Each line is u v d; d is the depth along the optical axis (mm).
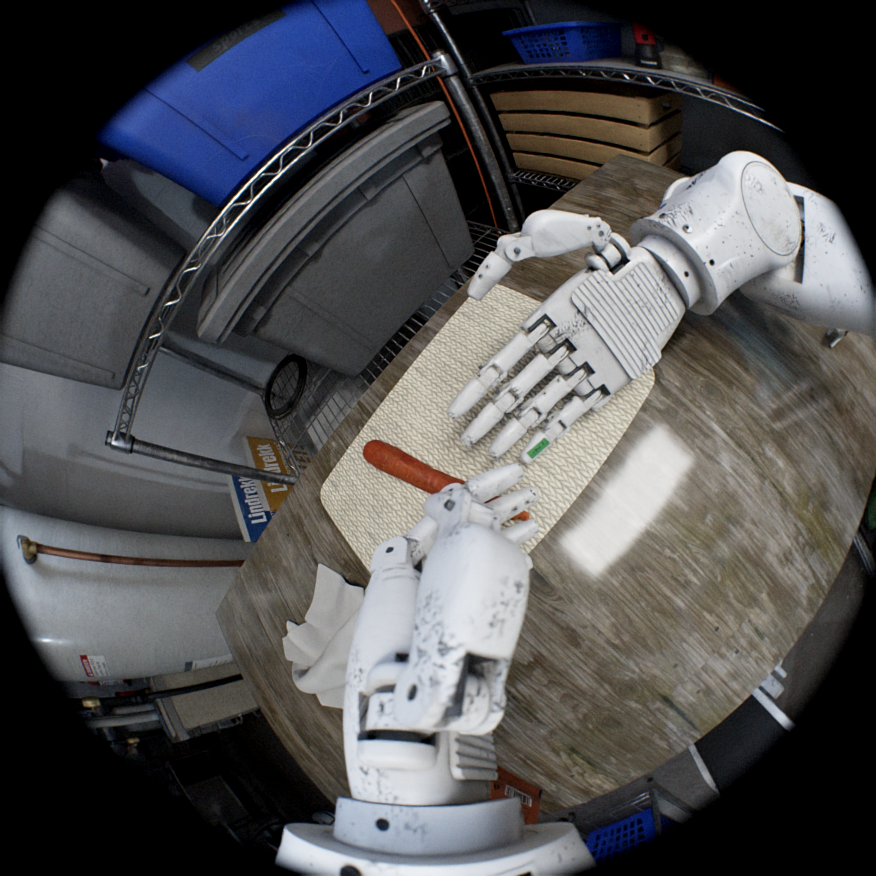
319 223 327
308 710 254
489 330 275
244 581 361
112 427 503
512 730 164
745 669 88
